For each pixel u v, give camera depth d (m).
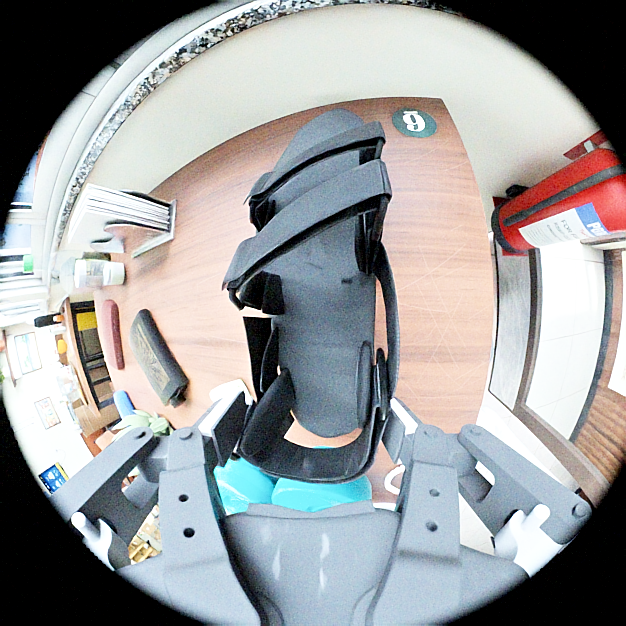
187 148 0.169
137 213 0.126
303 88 0.120
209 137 0.164
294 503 0.120
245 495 0.136
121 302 0.227
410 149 0.115
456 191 0.113
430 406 0.144
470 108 0.115
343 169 0.106
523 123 0.095
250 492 0.142
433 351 0.137
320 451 0.105
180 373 0.191
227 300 0.169
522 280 0.528
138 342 0.190
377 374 0.079
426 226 0.124
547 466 0.692
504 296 0.659
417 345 0.139
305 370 0.131
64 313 0.498
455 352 0.133
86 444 1.056
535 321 0.471
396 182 0.123
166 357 0.188
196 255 0.171
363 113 0.115
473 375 0.132
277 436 0.106
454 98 0.109
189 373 0.200
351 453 0.088
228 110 0.130
